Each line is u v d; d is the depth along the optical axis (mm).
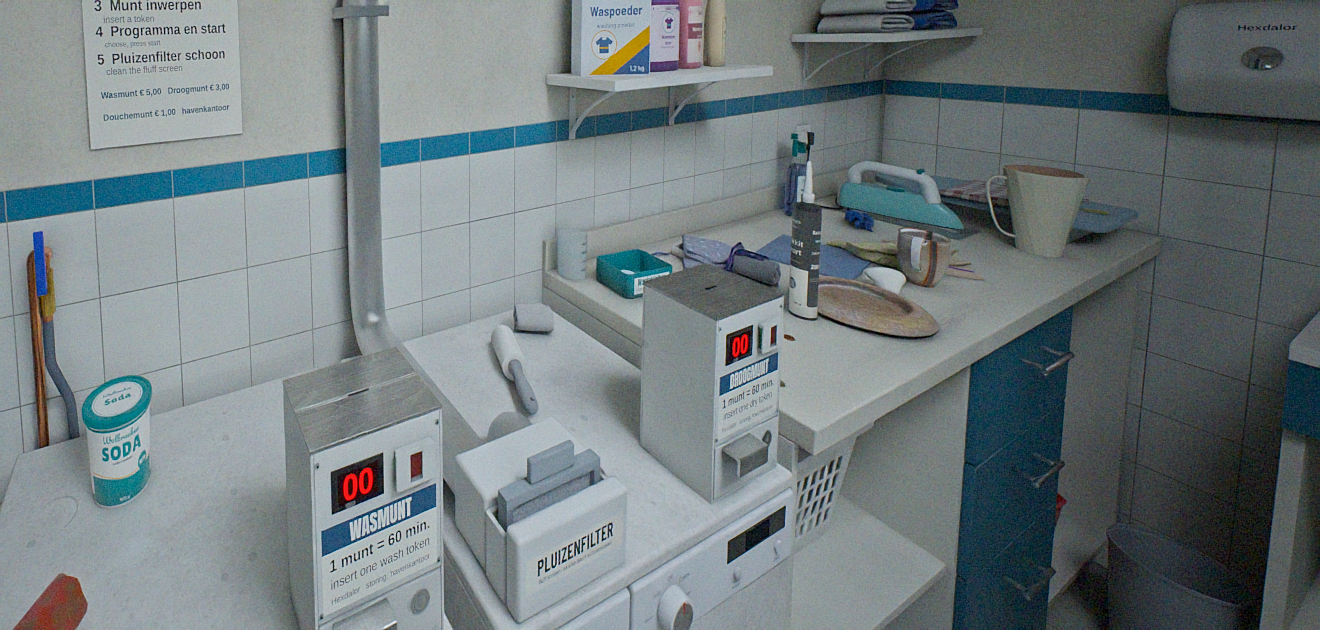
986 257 1372
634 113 1496
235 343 1085
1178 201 1434
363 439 553
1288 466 1093
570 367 1078
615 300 1225
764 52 1714
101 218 972
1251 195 1338
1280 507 1103
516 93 1330
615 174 1481
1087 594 1485
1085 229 1390
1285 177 1297
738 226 1635
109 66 959
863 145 1979
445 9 1234
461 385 1036
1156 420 1482
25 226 925
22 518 780
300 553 593
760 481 797
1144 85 1476
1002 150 1729
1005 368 1118
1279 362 1314
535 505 672
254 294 1095
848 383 922
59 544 737
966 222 1602
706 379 759
